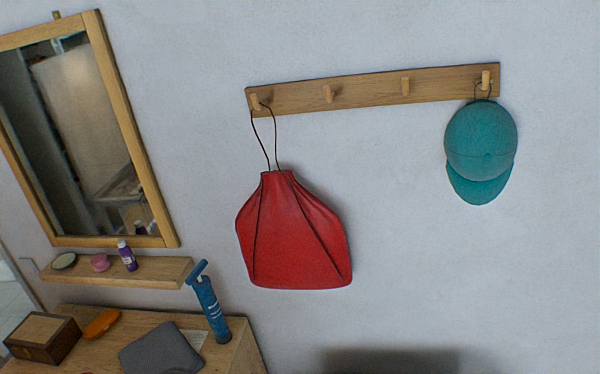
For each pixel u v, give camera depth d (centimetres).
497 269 114.7
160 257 136.4
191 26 96.0
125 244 128.4
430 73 89.9
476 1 81.8
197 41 97.6
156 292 147.8
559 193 99.4
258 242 113.7
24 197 137.4
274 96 99.6
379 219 113.5
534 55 84.6
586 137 91.0
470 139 85.7
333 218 106.9
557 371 132.0
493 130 83.8
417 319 130.1
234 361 128.2
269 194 107.8
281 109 101.0
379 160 104.7
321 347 145.6
